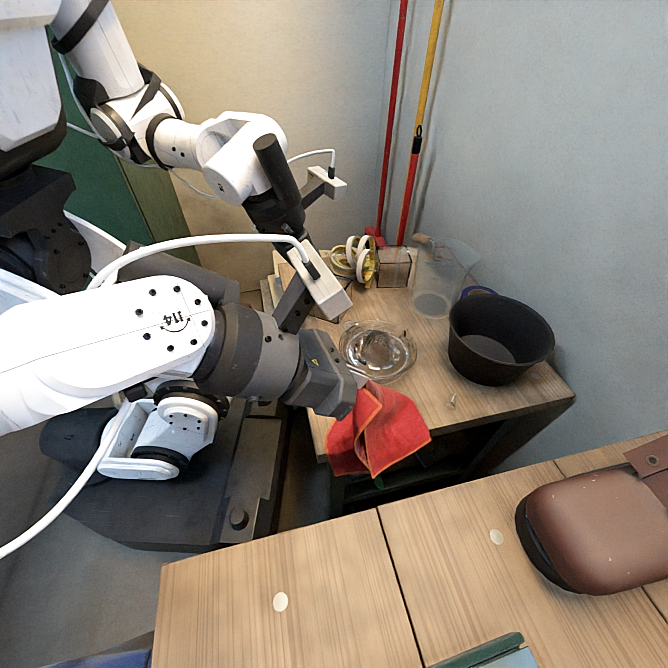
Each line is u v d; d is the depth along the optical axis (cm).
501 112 69.8
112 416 89.9
